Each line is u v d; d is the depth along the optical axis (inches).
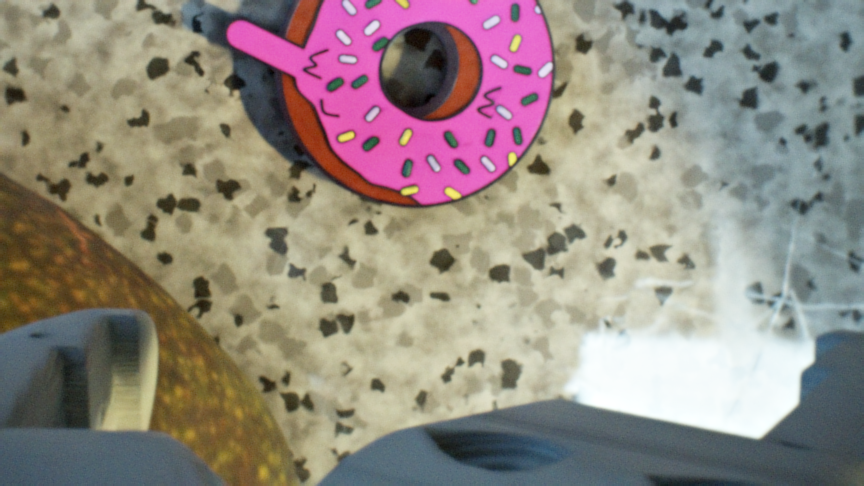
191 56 10.39
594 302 10.25
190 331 9.05
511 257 10.28
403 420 10.30
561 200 10.26
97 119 10.42
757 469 3.22
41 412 5.21
